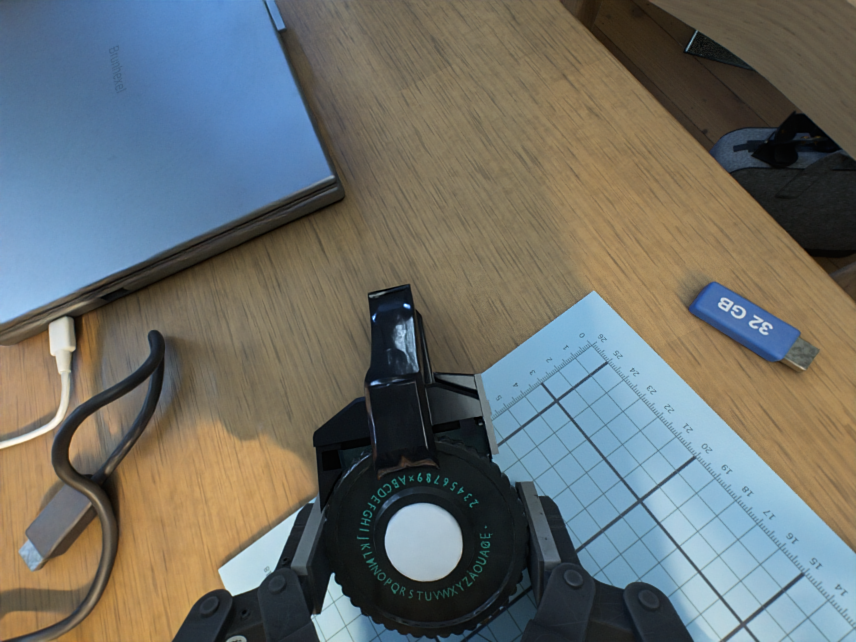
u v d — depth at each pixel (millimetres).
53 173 247
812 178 666
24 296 219
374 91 258
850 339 171
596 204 209
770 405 167
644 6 1194
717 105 1050
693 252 193
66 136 256
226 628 111
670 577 152
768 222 192
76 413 167
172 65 263
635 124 221
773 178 683
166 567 184
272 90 241
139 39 277
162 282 236
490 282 204
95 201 234
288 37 288
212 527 186
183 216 220
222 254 236
